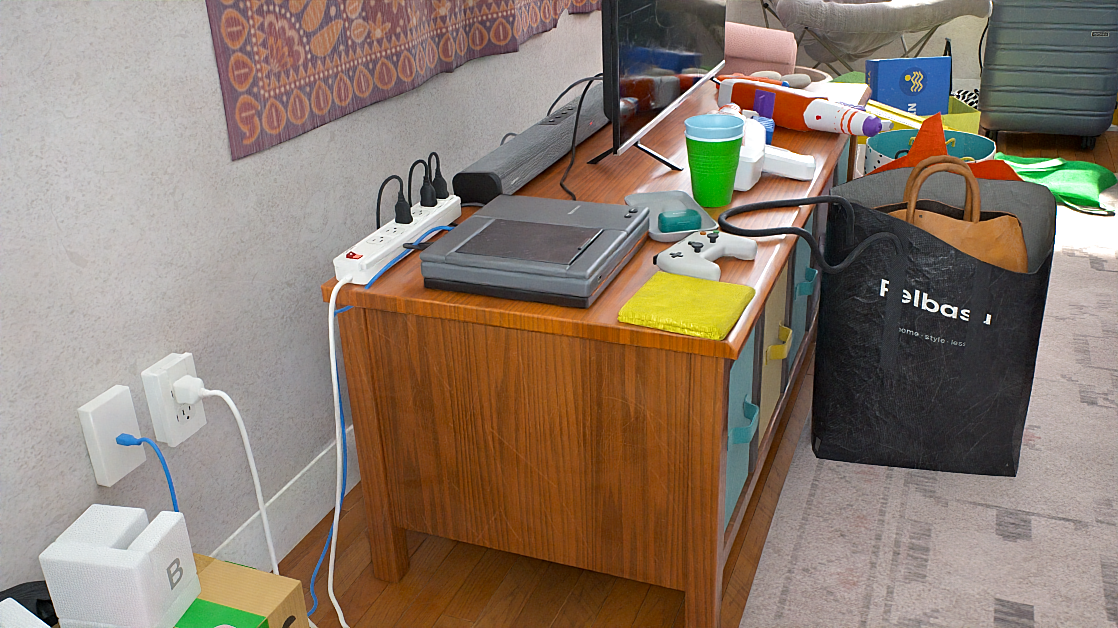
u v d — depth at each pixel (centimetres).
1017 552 166.8
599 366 135.8
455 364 144.8
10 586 123.6
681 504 140.0
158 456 132.4
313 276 174.5
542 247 139.5
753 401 160.9
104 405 131.2
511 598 162.6
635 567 147.7
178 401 141.3
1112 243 286.4
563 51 266.9
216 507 158.0
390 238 150.7
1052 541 169.0
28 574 125.9
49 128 120.7
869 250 176.3
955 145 244.2
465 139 221.0
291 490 174.8
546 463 145.9
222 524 159.9
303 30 162.4
